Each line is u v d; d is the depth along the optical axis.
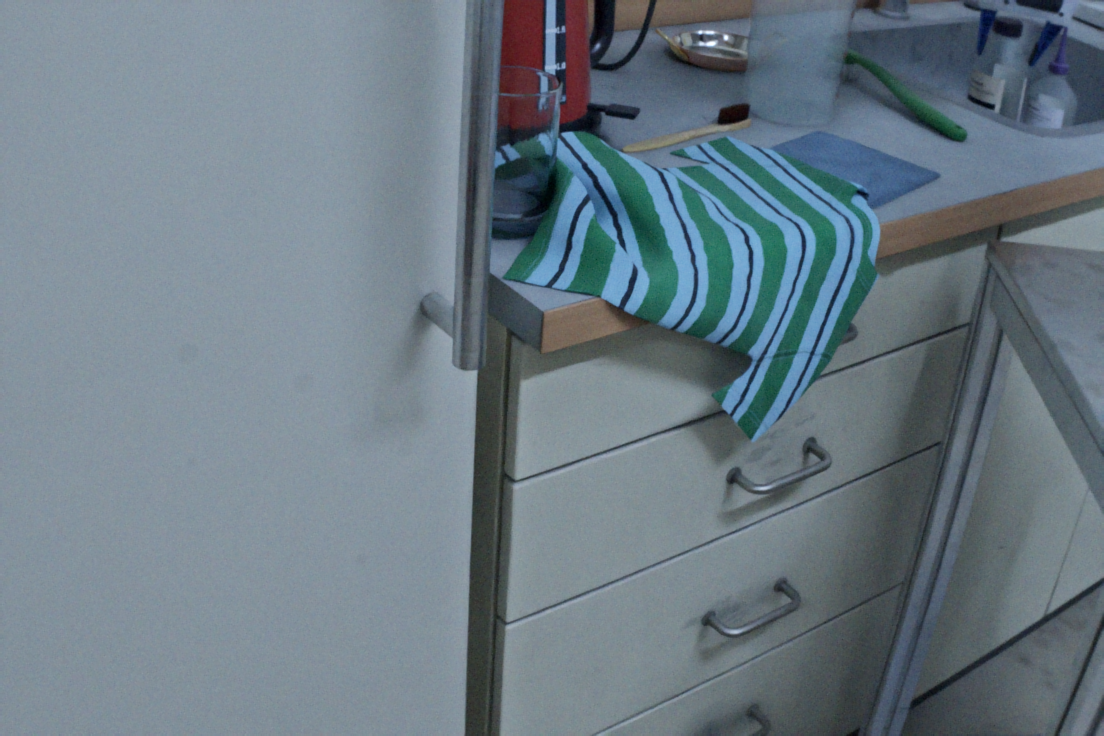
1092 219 1.413
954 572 1.583
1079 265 1.196
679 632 1.267
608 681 1.234
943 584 1.389
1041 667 1.934
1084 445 0.967
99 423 0.756
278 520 0.871
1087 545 1.834
